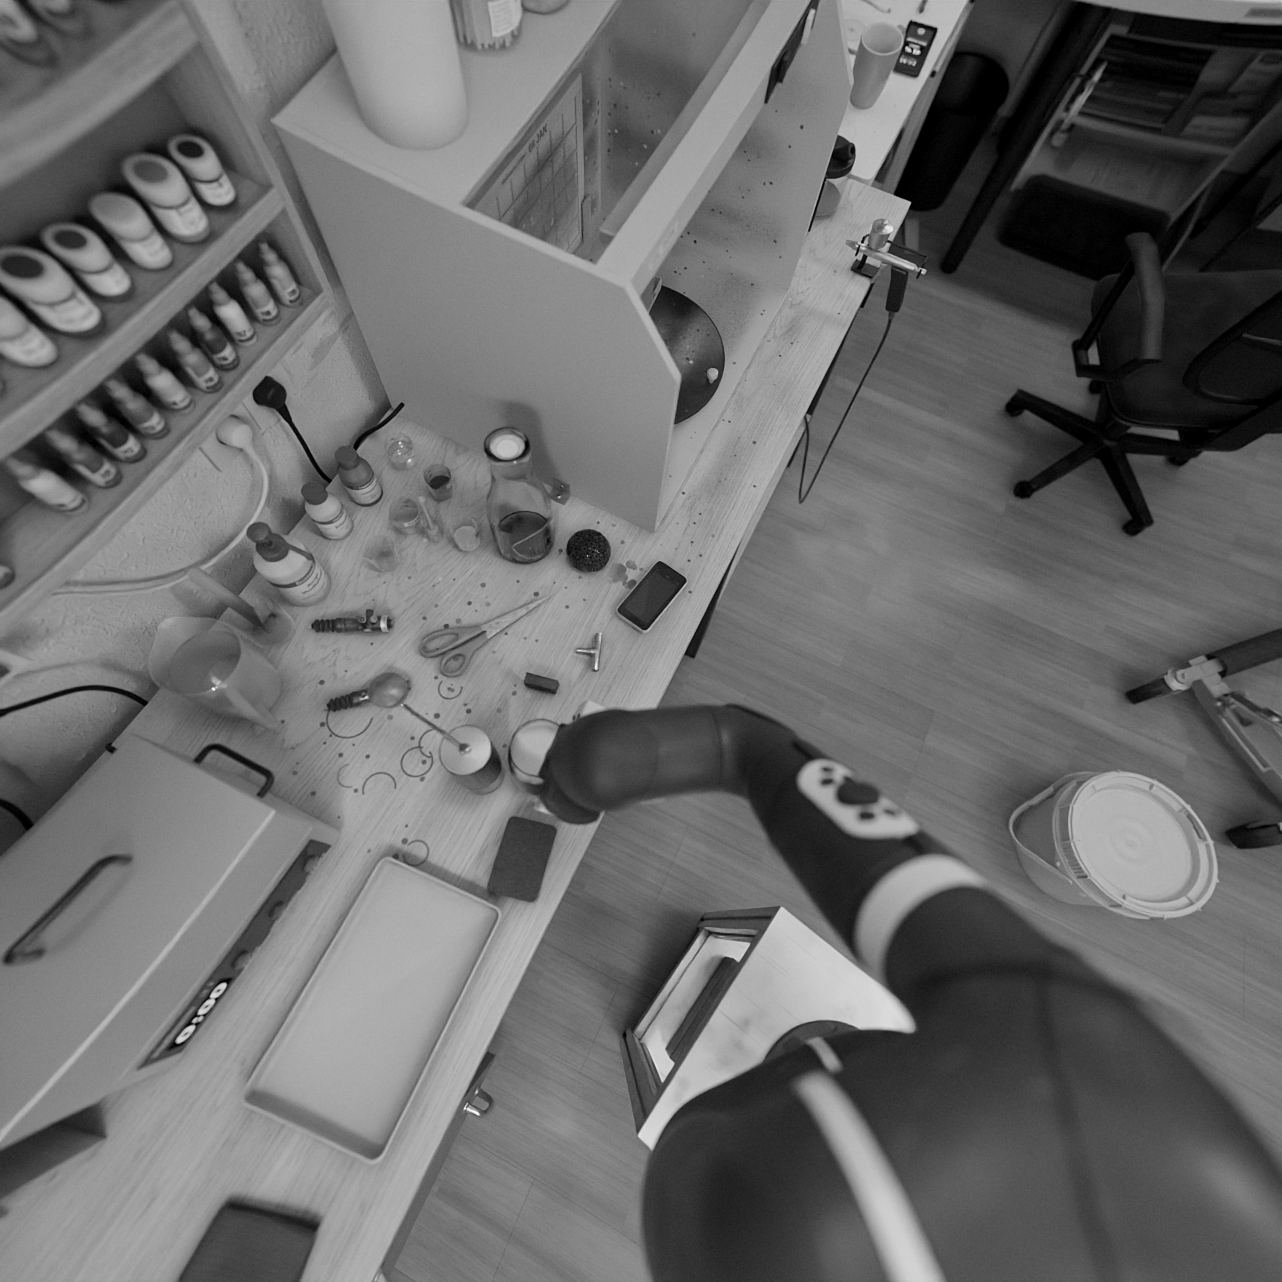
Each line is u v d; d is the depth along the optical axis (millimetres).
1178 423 1854
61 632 883
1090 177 2729
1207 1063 1753
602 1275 1516
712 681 1988
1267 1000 1815
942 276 2623
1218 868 1915
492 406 1058
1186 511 2324
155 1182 831
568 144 1137
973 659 2077
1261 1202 300
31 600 739
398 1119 848
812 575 2137
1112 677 2091
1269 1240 297
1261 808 1984
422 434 1198
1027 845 1832
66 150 699
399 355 1054
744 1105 635
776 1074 662
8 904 710
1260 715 1914
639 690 1065
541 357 913
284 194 794
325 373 1088
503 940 929
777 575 2128
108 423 759
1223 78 2638
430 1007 894
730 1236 296
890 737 1971
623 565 1139
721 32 1070
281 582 992
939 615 2121
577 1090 1615
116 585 917
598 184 1344
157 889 718
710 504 1195
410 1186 836
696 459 1225
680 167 827
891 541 2202
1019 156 2256
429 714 1027
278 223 830
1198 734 2047
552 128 1076
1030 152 2715
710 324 1285
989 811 1918
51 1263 817
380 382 1220
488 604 1096
